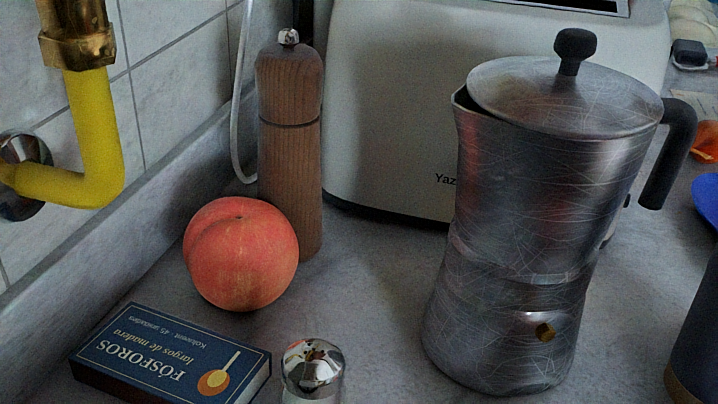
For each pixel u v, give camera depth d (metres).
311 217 0.508
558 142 0.313
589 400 0.427
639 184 0.653
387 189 0.553
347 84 0.515
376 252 0.545
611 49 0.444
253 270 0.436
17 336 0.384
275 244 0.442
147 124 0.485
